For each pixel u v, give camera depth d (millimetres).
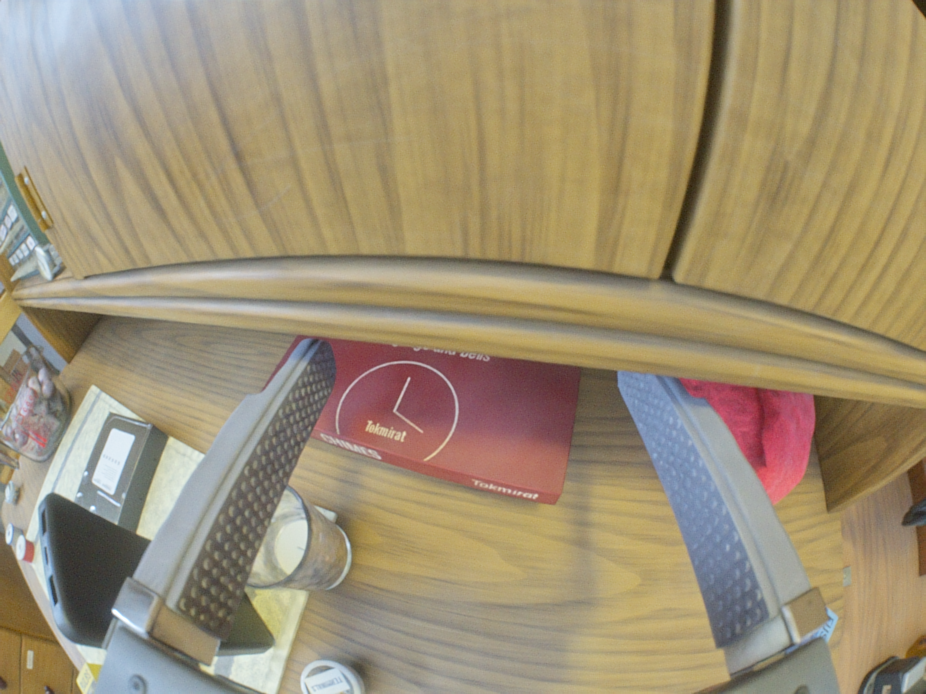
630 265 62
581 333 82
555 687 139
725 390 203
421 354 217
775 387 75
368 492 231
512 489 167
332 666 138
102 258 97
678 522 86
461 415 189
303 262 85
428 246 70
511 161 52
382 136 53
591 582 179
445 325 89
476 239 67
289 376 117
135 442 230
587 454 233
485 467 170
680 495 87
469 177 56
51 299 163
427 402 196
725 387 204
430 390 201
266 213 70
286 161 59
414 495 227
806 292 51
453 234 67
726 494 67
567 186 54
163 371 323
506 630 167
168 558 53
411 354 218
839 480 153
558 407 186
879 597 91
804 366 68
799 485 181
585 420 250
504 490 172
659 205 51
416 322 91
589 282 71
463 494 225
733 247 51
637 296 69
